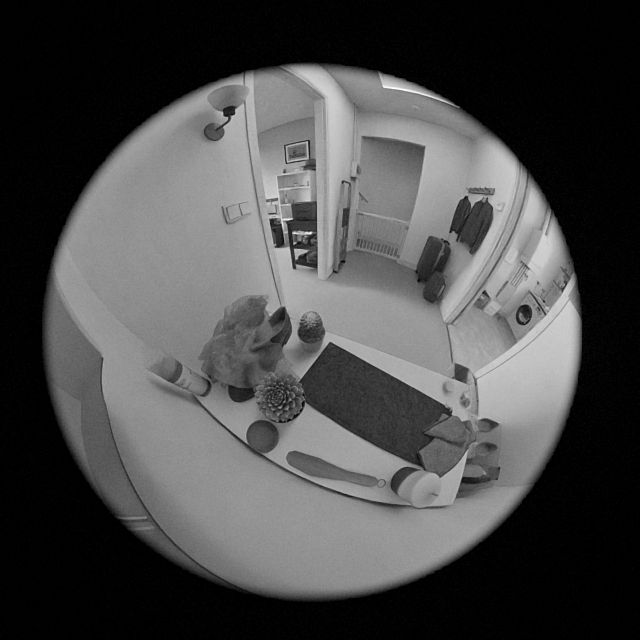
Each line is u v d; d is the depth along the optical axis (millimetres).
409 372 326
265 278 824
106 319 127
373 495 163
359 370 336
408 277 1955
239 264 606
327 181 892
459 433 187
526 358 235
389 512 120
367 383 315
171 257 309
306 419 277
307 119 696
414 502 95
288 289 1756
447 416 227
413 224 1592
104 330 104
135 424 67
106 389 53
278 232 2523
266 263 776
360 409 280
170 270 325
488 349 1069
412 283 1851
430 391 287
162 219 216
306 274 1964
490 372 513
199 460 108
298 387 240
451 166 555
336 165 866
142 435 65
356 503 154
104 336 97
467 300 1018
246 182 392
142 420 83
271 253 762
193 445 128
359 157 1111
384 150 1194
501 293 1217
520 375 255
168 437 101
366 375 327
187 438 133
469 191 603
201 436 167
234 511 61
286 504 109
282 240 2748
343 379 325
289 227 1537
